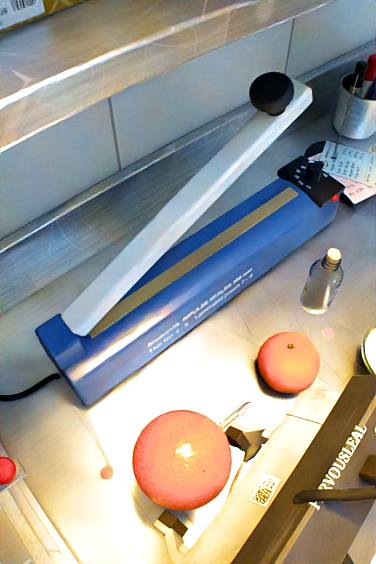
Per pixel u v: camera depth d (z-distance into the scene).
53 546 0.359
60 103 0.189
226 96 0.602
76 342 0.430
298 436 0.314
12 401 0.502
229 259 0.529
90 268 0.604
